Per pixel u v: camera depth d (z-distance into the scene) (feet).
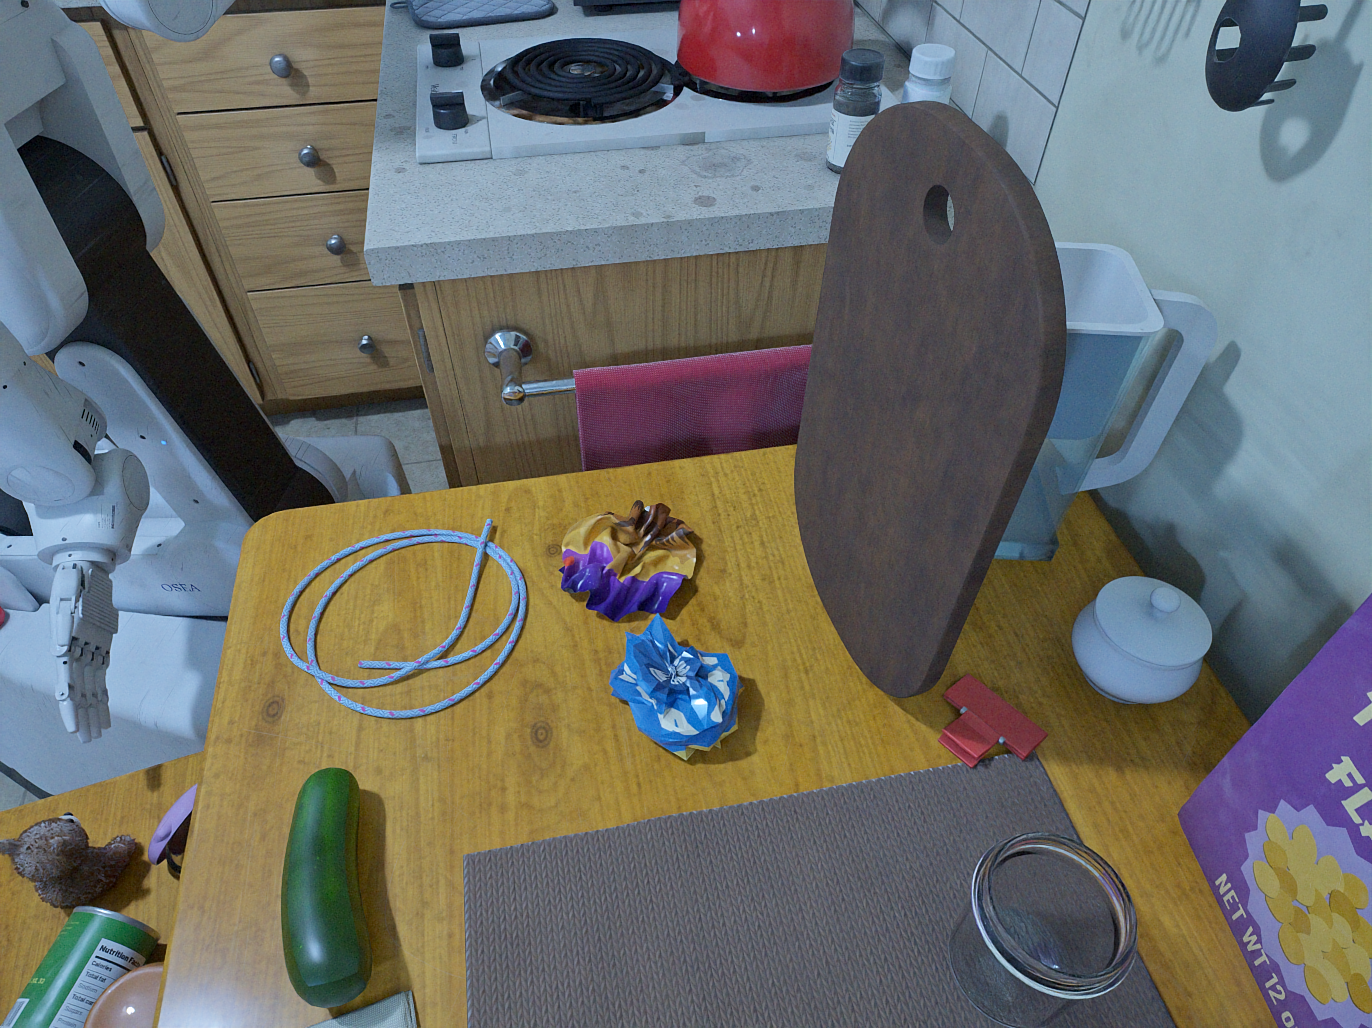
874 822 1.978
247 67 4.693
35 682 3.618
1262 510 2.158
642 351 3.083
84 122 2.821
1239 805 1.783
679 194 2.852
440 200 2.812
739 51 3.071
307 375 6.086
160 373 3.150
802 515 2.378
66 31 2.685
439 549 2.521
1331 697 1.530
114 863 2.754
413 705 2.179
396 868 1.908
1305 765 1.598
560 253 2.745
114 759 3.783
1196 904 1.872
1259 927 1.745
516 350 2.896
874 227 1.665
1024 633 2.342
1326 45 1.826
